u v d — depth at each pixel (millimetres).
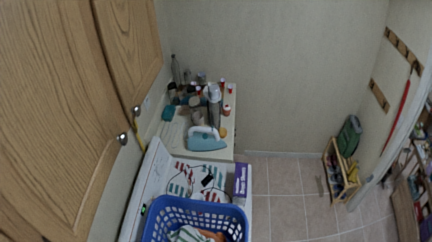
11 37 81
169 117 1361
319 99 1532
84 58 264
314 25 1128
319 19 1085
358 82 1292
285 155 2097
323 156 1946
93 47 305
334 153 1960
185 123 1313
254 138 2006
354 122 1356
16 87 109
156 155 960
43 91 172
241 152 2192
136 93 494
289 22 1172
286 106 1663
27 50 123
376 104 1120
